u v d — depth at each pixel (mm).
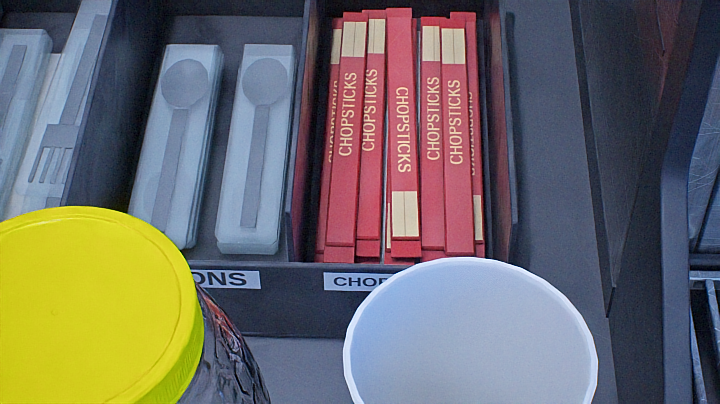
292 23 923
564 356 560
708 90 566
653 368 613
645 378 632
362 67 838
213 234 790
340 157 784
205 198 810
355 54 847
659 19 616
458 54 845
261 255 778
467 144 790
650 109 633
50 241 515
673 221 604
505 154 700
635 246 666
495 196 766
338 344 738
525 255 781
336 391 717
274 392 717
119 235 516
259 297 713
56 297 496
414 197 761
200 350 501
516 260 779
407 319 579
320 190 774
